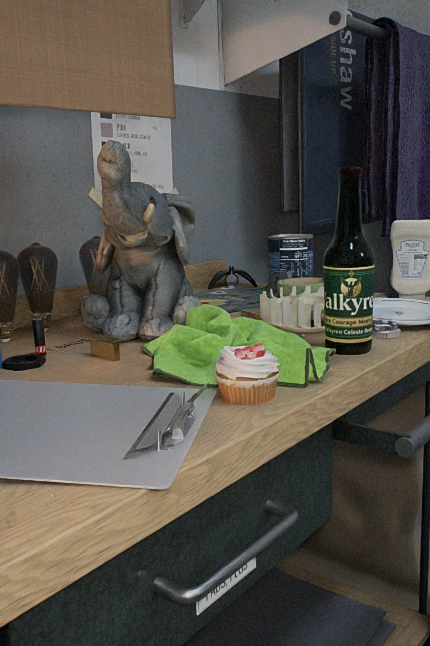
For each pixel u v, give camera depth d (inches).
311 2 49.81
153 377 29.25
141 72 31.73
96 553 17.11
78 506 17.55
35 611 16.80
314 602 51.73
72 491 18.44
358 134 62.71
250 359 25.40
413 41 57.21
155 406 24.96
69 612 17.73
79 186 45.35
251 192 61.32
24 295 41.52
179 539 21.17
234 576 23.92
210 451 20.85
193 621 22.23
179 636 21.70
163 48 32.74
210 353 29.49
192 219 38.41
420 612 56.11
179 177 53.29
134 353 33.03
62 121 43.67
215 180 56.96
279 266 48.29
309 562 65.49
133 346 34.51
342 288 30.92
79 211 45.57
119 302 35.79
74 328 39.64
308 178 56.10
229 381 24.95
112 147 30.95
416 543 60.59
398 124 55.50
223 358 26.01
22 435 22.14
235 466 21.75
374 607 50.80
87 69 29.16
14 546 15.69
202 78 54.27
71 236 45.24
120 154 30.90
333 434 30.11
